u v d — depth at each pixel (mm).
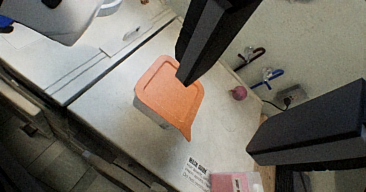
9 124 989
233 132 686
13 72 371
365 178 822
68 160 1088
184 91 488
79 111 394
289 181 784
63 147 1100
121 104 461
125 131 438
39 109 530
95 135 428
